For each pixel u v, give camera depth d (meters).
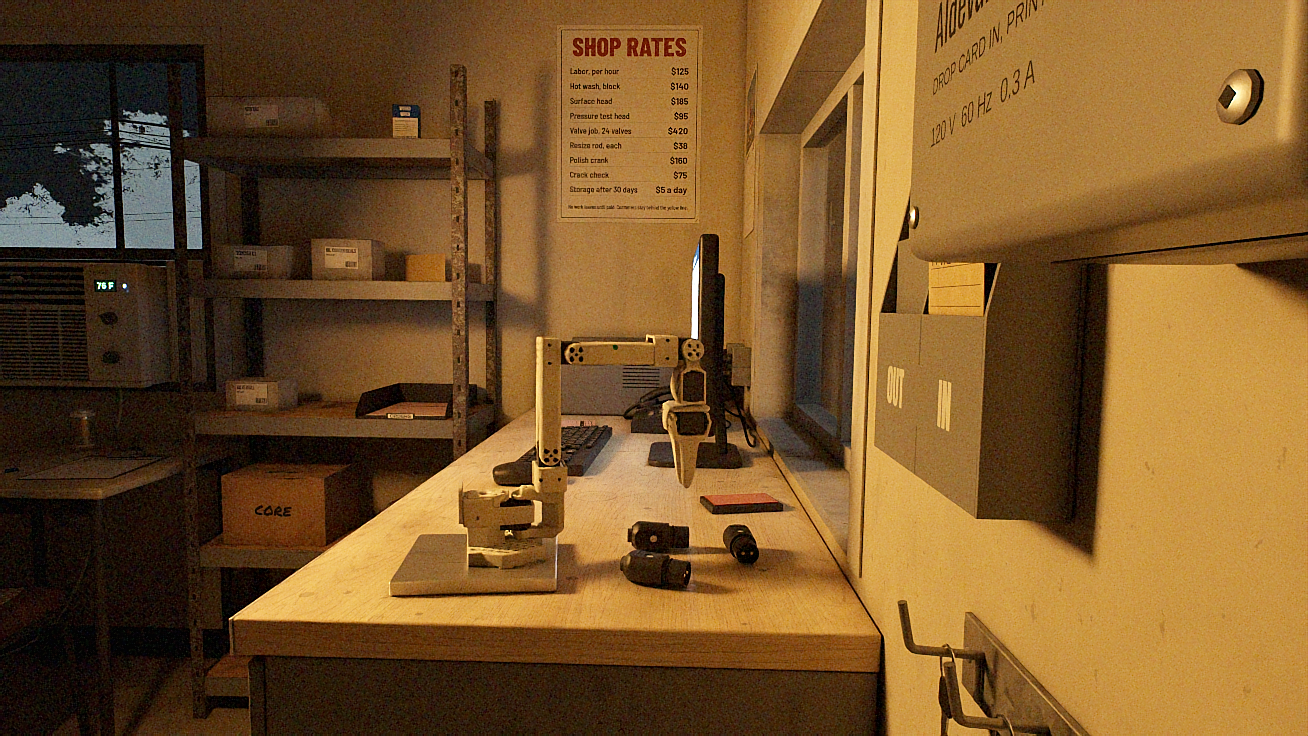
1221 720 0.284
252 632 0.759
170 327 2.587
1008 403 0.385
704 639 0.744
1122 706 0.346
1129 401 0.344
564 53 2.453
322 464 2.448
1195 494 0.300
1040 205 0.180
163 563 2.646
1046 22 0.178
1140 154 0.141
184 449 2.211
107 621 2.013
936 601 0.593
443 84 2.475
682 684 0.749
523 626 0.750
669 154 2.469
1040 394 0.385
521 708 0.757
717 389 1.546
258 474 2.294
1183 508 0.307
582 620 0.762
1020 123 0.191
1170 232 0.164
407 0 2.456
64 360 2.471
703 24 2.432
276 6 2.472
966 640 0.518
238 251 2.261
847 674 0.743
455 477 1.378
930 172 0.259
